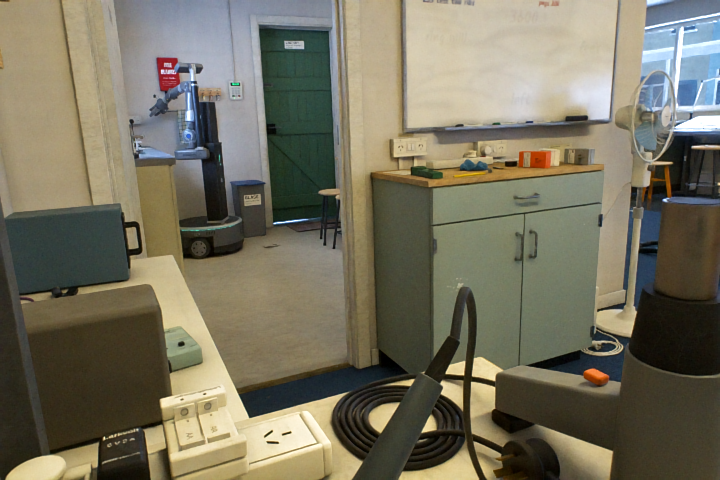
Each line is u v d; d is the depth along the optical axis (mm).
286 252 4315
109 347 546
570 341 2114
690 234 313
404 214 1884
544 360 2157
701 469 329
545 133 2431
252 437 436
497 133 2316
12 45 1523
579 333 2128
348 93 1973
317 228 5191
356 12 1924
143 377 568
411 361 1980
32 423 396
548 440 471
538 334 2029
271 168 5447
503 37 2219
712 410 321
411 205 1830
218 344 2545
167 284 1123
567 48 2375
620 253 2812
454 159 2104
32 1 1523
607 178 2660
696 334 316
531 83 2328
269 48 5186
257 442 428
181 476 366
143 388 570
